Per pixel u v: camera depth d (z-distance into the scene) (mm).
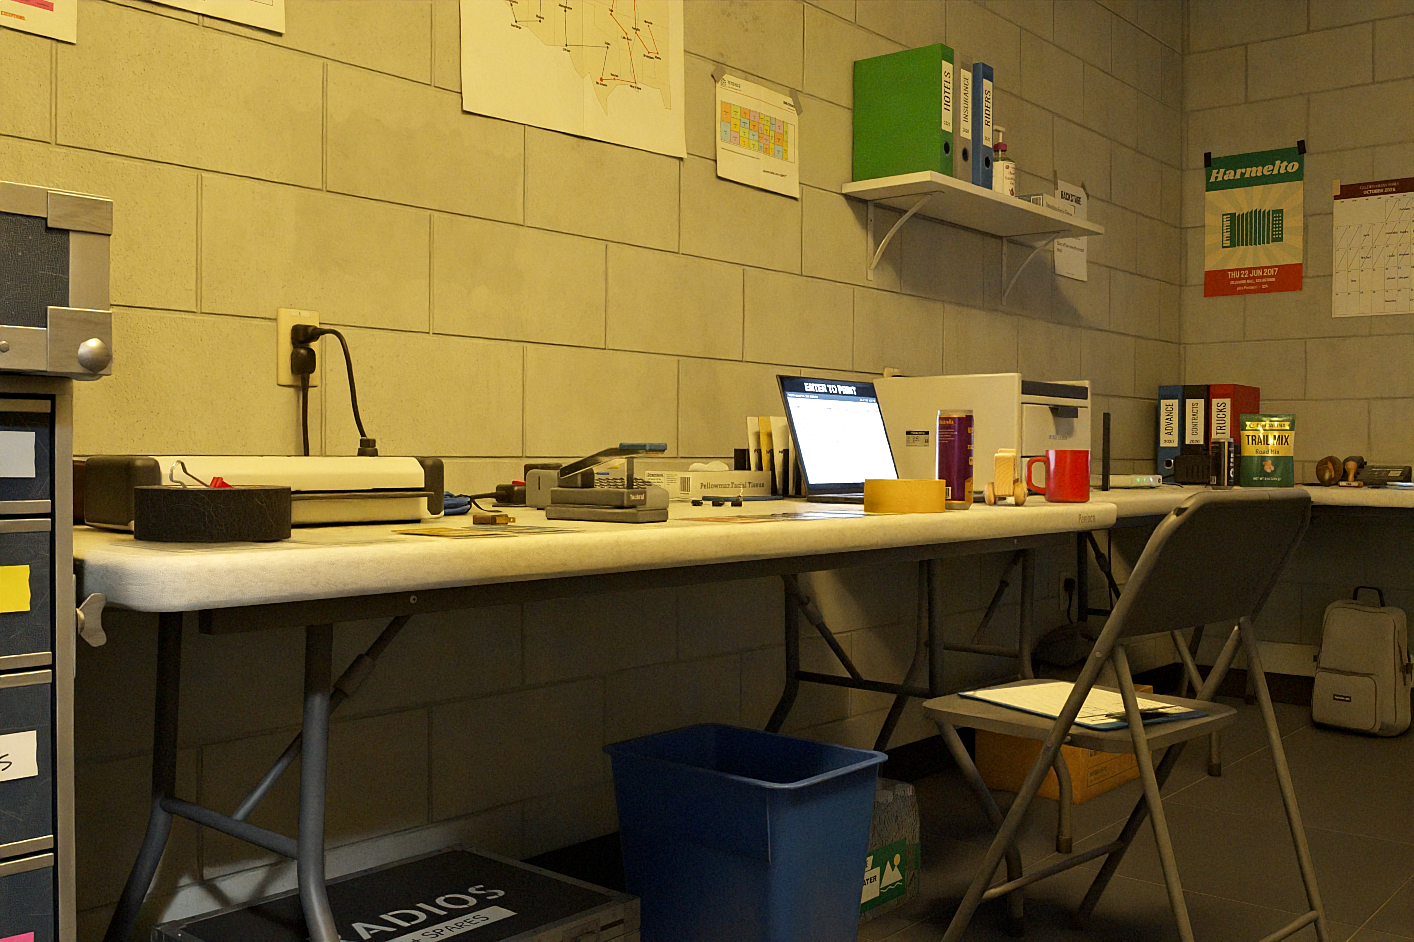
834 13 3024
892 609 3256
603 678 2498
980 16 3534
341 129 2039
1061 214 3389
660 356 2601
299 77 1982
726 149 2734
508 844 2325
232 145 1901
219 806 1905
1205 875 2596
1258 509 1840
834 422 2447
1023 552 2825
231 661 1916
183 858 1864
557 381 2394
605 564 1402
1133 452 4350
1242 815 3033
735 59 2759
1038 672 3264
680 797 1898
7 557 974
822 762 2031
